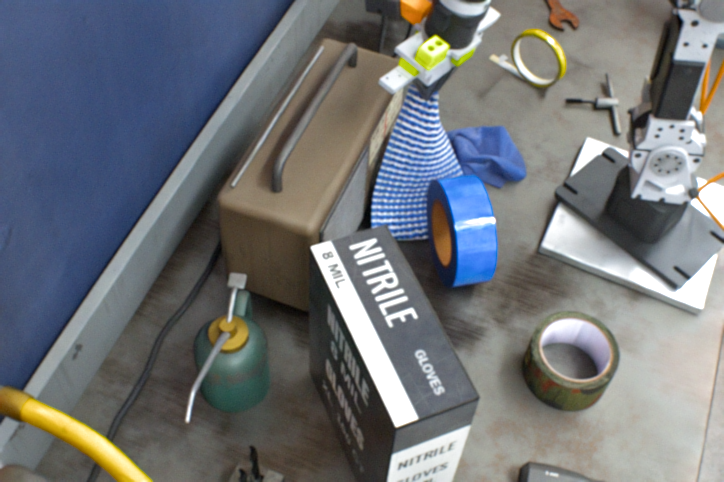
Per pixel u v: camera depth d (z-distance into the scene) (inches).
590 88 52.93
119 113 37.46
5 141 30.32
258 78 47.57
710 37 35.26
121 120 37.83
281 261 39.44
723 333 42.93
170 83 41.14
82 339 37.61
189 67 42.51
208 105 46.19
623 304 43.65
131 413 38.91
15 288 33.99
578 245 44.93
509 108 51.52
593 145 49.21
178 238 44.24
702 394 40.79
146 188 42.37
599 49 55.15
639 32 56.41
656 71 39.35
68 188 35.46
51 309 37.25
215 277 43.48
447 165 44.99
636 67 54.32
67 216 36.09
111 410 38.95
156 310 42.18
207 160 44.55
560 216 46.01
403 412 29.16
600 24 56.66
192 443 38.22
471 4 36.08
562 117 51.30
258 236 38.64
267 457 38.02
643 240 44.69
